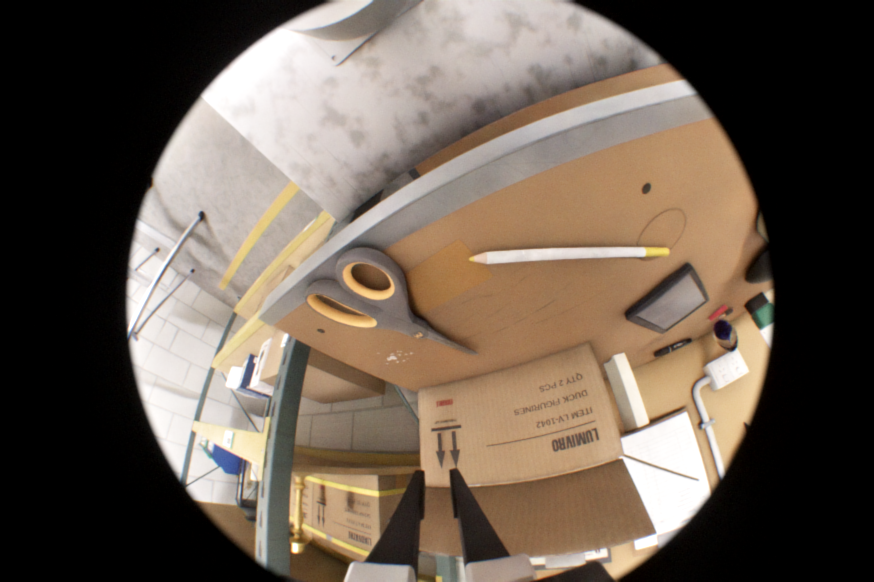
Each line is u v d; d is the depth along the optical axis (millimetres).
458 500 85
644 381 480
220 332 1355
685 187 112
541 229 150
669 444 349
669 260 179
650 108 75
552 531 149
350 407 1024
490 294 203
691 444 314
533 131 107
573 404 271
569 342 303
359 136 200
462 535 63
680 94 64
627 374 356
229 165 697
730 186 102
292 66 124
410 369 326
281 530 193
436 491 277
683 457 311
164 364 858
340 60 130
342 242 153
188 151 559
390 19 106
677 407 394
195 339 1136
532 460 255
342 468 392
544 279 192
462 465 293
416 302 204
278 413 294
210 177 702
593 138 96
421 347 273
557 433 260
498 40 130
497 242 158
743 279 220
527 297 211
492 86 169
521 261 174
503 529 174
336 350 269
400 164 234
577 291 209
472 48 138
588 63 138
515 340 278
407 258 163
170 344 938
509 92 174
